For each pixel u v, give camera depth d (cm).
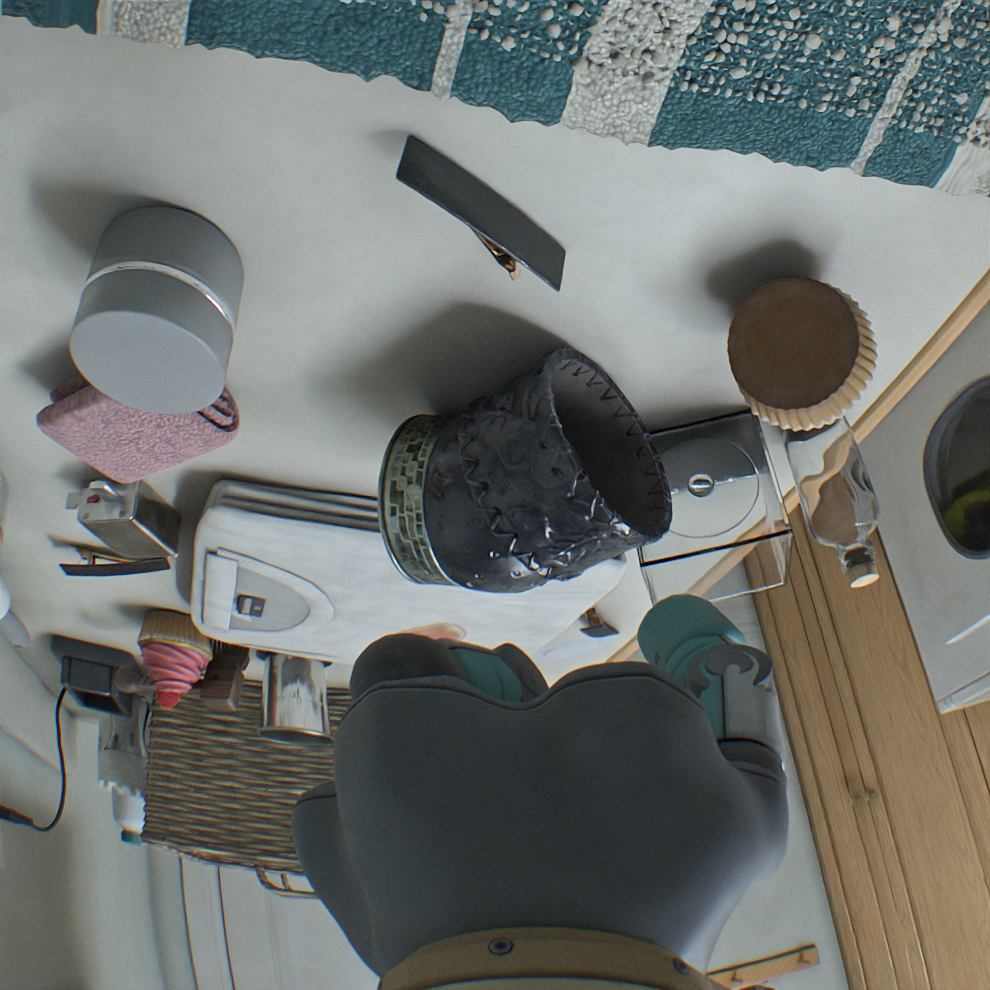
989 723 154.7
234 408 36.1
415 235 32.0
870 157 32.3
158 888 118.0
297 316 34.0
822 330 33.2
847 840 171.5
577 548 31.9
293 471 42.0
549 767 12.5
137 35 23.7
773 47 28.1
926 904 137.1
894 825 159.8
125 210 28.9
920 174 33.4
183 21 23.8
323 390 37.6
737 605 246.0
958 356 158.5
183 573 49.9
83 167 27.2
